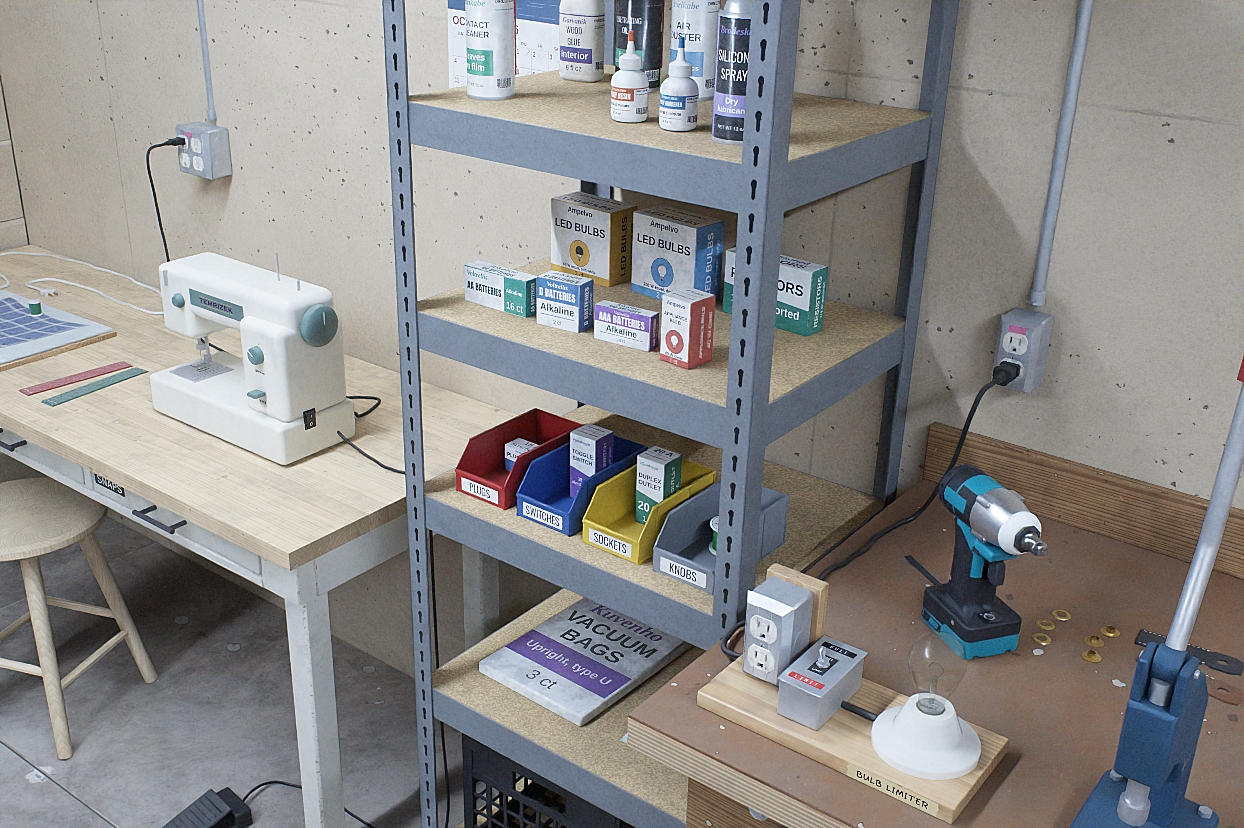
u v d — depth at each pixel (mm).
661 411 1633
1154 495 1729
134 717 2798
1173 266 1645
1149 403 1718
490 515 1925
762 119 1408
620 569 1791
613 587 1787
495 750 2072
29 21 3073
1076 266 1720
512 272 1857
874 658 1505
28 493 2713
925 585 1658
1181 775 1195
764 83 1393
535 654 2183
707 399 1587
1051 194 1702
